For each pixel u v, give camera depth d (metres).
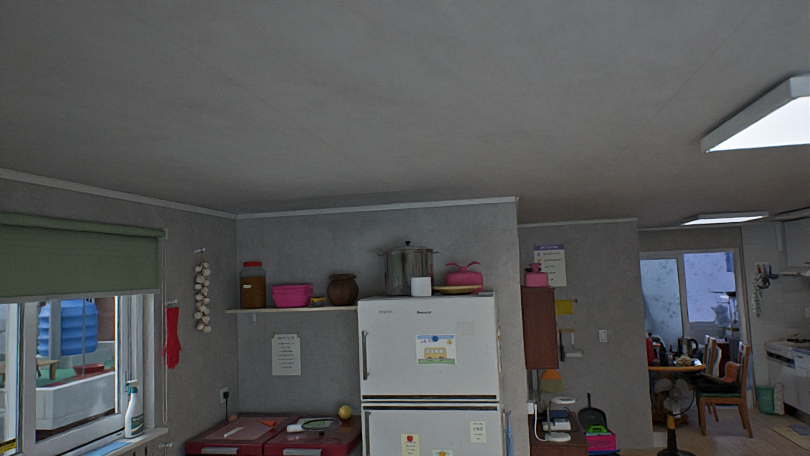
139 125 1.621
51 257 2.310
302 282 3.783
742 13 1.047
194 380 3.309
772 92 1.474
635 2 0.985
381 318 2.901
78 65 1.162
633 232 5.602
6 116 1.484
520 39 1.124
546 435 3.539
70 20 0.965
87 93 1.333
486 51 1.178
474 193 3.354
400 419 2.845
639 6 1.001
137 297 2.948
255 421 3.461
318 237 3.785
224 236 3.751
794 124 1.674
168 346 3.001
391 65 1.235
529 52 1.194
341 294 3.482
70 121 1.553
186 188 2.745
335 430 3.195
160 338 3.016
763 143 1.933
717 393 5.985
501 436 2.784
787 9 1.038
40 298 2.235
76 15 0.948
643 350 5.505
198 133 1.735
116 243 2.701
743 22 1.087
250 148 1.963
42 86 1.275
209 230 3.569
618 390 5.522
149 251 2.941
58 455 2.461
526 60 1.239
